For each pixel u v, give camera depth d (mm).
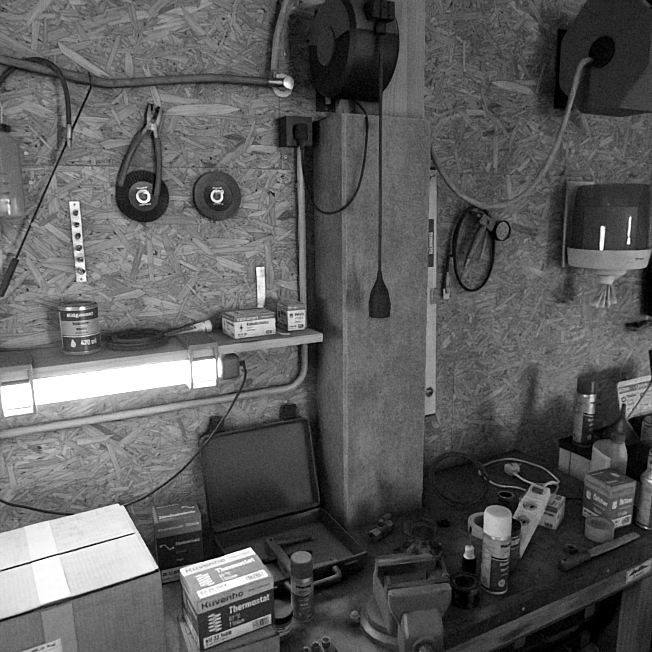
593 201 2178
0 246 1299
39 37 1273
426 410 1911
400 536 1632
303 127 1513
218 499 1606
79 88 1327
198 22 1422
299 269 1646
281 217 1611
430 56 1743
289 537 1622
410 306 1644
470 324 1998
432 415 1925
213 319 1571
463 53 1796
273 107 1547
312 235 1664
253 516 1644
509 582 1422
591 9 1776
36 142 1306
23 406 1239
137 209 1418
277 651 1114
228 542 1573
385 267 1583
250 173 1549
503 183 1959
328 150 1533
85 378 1262
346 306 1548
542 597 1376
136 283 1461
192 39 1423
